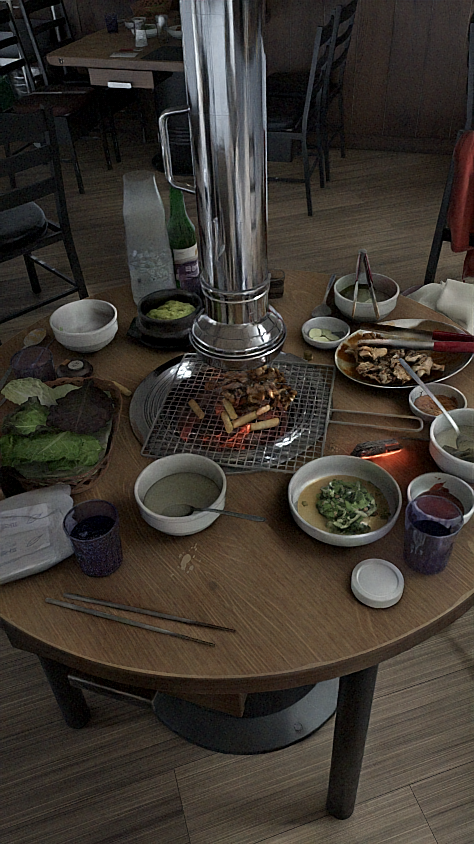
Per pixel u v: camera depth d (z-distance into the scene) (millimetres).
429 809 1314
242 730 1414
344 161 4070
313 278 1465
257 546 899
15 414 1049
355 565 869
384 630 796
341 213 3490
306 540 904
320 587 845
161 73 3216
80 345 1230
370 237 3260
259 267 925
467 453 975
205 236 897
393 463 1012
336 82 4026
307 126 3303
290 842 1279
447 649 1569
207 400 1238
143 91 4433
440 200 3564
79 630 811
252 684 765
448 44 3730
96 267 3125
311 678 774
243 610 824
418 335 1217
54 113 3564
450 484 946
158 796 1349
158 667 770
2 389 1086
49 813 1335
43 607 838
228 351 970
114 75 3189
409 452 1029
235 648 785
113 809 1335
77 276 2568
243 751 1396
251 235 886
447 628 1611
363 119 4107
